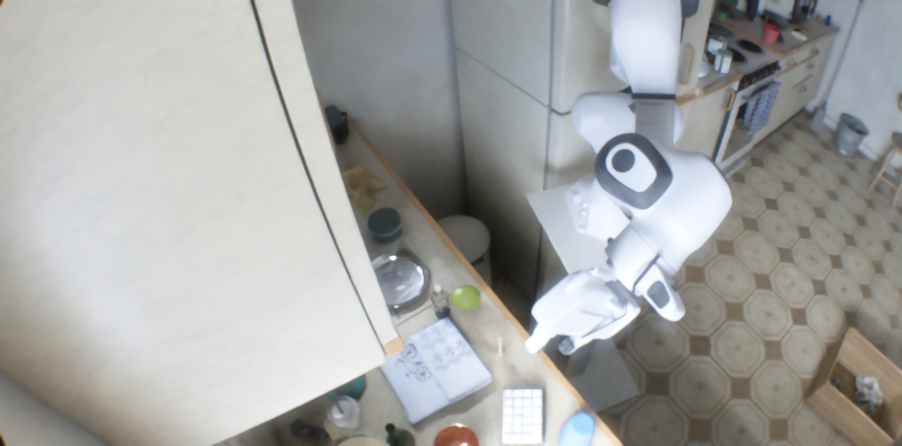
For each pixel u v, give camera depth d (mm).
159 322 254
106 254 203
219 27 177
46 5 111
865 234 2180
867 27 2219
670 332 1938
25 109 130
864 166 2641
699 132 1981
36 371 200
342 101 1572
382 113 1701
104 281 211
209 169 219
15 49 110
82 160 167
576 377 1828
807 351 1737
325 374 395
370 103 1644
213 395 327
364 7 1383
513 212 1849
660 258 498
